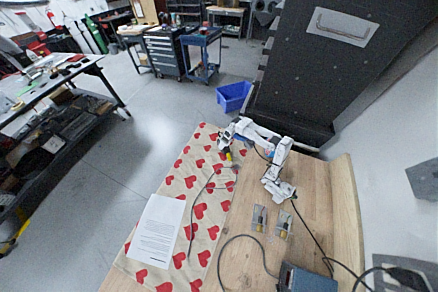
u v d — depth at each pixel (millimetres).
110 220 1148
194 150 581
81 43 2909
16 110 783
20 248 922
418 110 248
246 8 3661
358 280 182
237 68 2937
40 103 2279
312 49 360
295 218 424
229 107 1918
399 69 316
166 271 340
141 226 405
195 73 2299
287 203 454
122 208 1216
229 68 2930
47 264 884
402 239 211
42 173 1113
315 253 363
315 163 548
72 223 1105
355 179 403
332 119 509
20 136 1386
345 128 530
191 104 2145
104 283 312
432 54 232
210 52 3519
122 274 329
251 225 413
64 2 2306
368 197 334
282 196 447
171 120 1926
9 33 1787
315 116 533
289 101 530
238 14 3563
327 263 344
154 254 363
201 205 449
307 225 410
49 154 1232
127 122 1903
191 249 375
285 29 350
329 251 363
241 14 3536
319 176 513
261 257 363
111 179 1386
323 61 371
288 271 304
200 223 417
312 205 448
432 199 179
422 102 241
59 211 1157
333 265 340
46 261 896
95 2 2879
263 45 3995
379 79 395
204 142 608
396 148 291
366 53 302
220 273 341
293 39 361
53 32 2389
